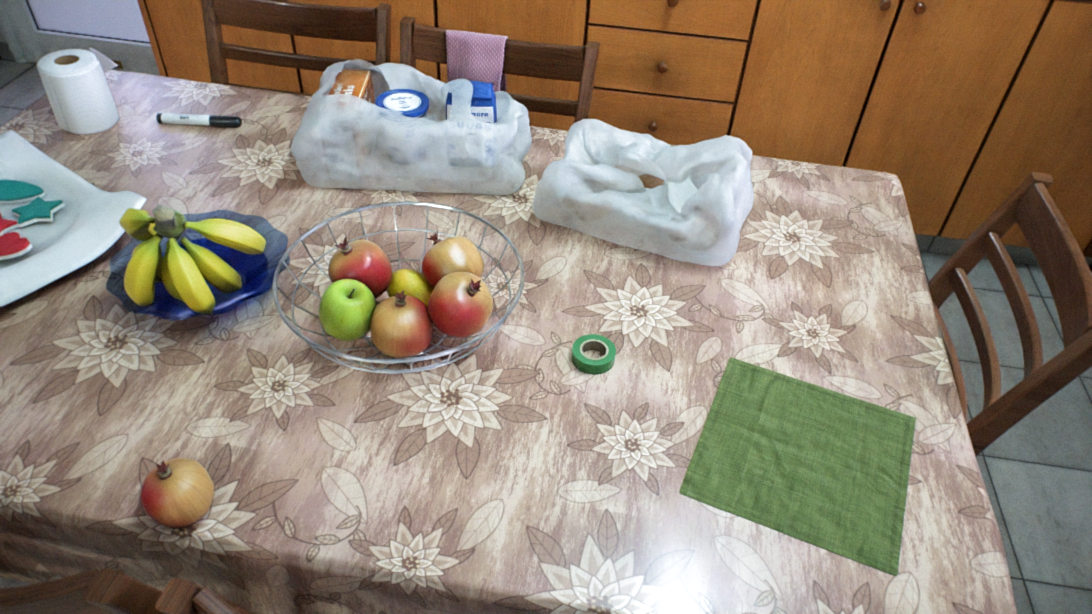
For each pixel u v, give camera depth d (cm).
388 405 106.3
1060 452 206.5
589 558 91.2
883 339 120.6
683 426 106.2
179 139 151.4
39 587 74.4
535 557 91.0
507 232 135.4
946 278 148.1
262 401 105.7
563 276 127.6
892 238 139.6
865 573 91.7
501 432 103.9
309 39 240.4
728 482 99.8
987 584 91.5
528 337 117.1
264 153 149.4
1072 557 184.0
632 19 222.2
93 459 97.8
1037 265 264.2
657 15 220.5
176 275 105.3
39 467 96.6
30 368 108.0
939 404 111.4
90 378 107.2
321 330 116.0
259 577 94.1
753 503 97.7
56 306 116.9
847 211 145.0
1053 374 109.9
